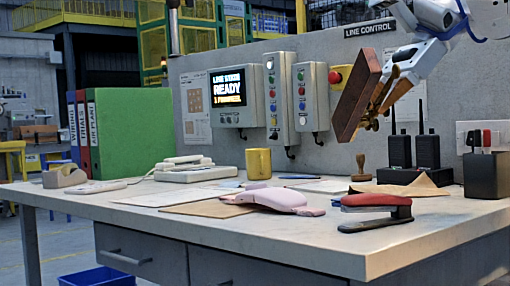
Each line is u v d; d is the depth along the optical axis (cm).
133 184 175.3
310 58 178.6
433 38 96.1
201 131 223.7
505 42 133.4
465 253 114.9
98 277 253.2
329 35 172.1
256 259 104.1
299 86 172.1
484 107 138.7
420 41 100.7
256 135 200.6
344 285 88.8
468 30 100.1
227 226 101.5
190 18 1884.8
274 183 161.9
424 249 88.0
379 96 96.1
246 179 175.3
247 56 200.1
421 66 94.6
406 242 84.4
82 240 474.5
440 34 98.3
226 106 199.5
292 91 181.2
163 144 205.6
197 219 109.8
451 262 110.9
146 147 200.7
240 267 107.4
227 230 98.9
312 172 182.6
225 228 99.7
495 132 132.1
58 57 1426.3
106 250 147.5
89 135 192.6
